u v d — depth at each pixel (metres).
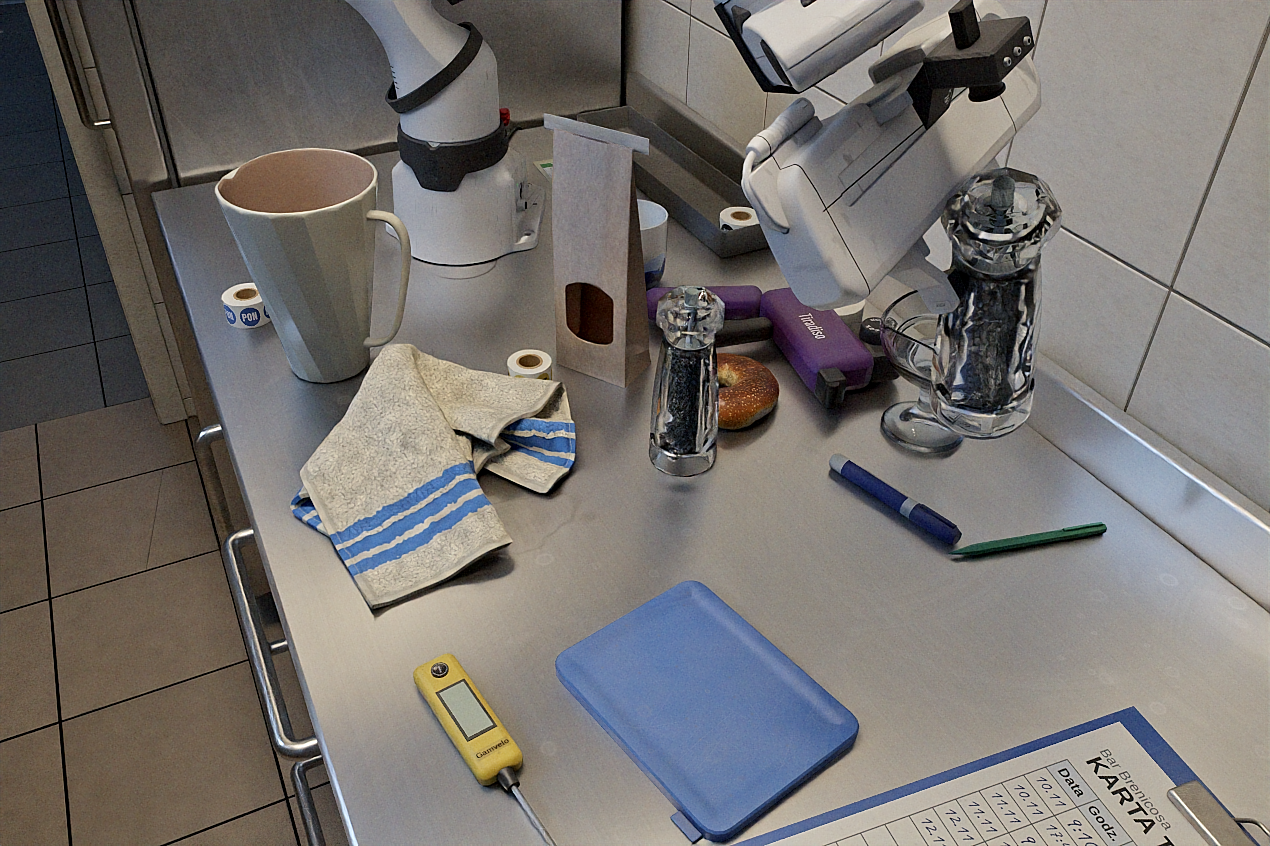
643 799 0.665
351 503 0.857
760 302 1.094
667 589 0.810
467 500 0.844
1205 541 0.840
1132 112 0.838
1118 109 0.849
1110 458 0.907
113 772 1.675
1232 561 0.822
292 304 0.946
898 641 0.772
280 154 0.976
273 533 0.851
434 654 0.755
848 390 1.016
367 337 1.020
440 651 0.757
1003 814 0.657
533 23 1.469
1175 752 0.696
